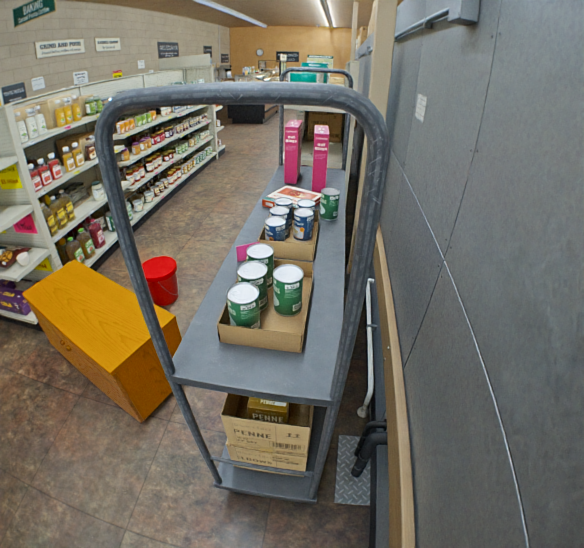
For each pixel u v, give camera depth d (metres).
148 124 3.152
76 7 4.112
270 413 0.992
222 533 1.148
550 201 0.394
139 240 3.086
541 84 0.390
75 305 1.543
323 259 1.068
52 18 3.706
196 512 1.215
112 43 5.418
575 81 0.307
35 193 1.816
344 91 0.319
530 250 0.446
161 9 6.425
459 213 0.765
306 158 2.259
